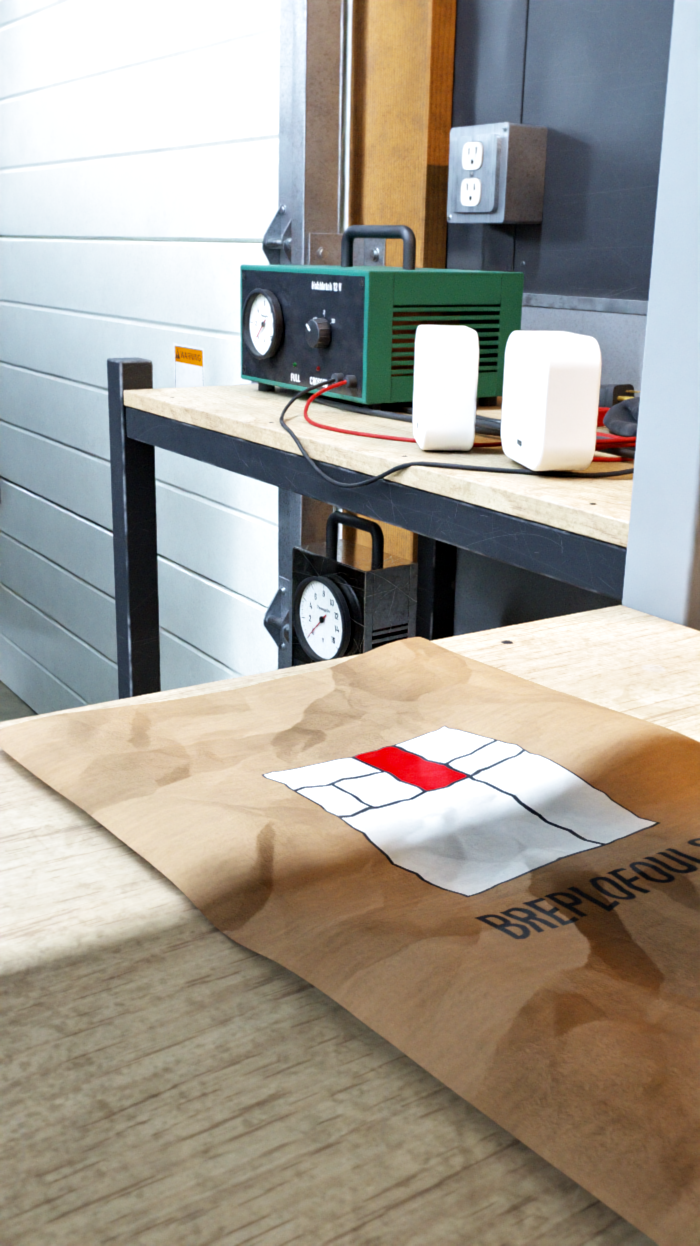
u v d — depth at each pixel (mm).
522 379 860
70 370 2409
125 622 1376
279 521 1805
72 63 2193
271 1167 208
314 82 1516
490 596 1564
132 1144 213
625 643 493
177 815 318
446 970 247
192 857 299
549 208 1379
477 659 469
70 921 282
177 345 2002
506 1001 238
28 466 2698
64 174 2293
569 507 757
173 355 2020
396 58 1504
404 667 446
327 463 987
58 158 2307
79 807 339
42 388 2554
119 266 2146
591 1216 199
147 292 2067
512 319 1202
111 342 2223
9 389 2729
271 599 1863
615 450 921
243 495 1889
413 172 1508
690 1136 204
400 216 1542
